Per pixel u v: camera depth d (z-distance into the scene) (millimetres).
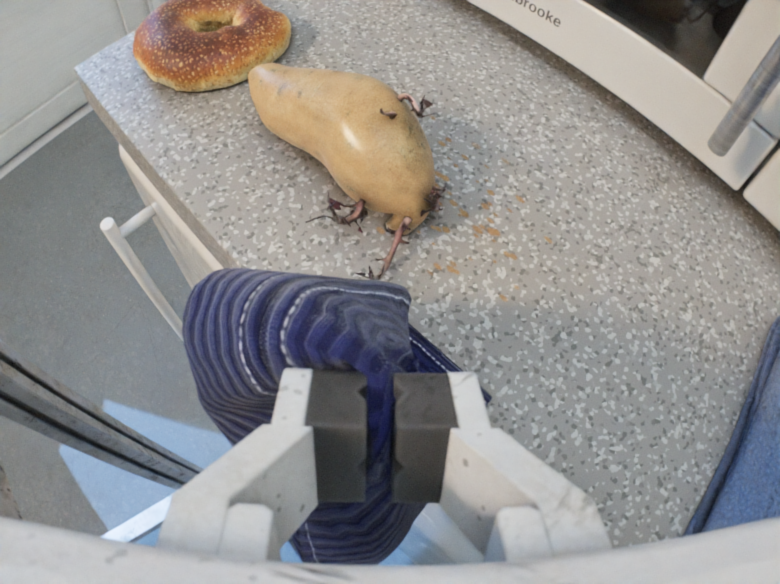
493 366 231
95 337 1162
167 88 301
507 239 262
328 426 78
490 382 228
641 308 249
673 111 273
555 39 304
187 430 1083
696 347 240
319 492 85
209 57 281
